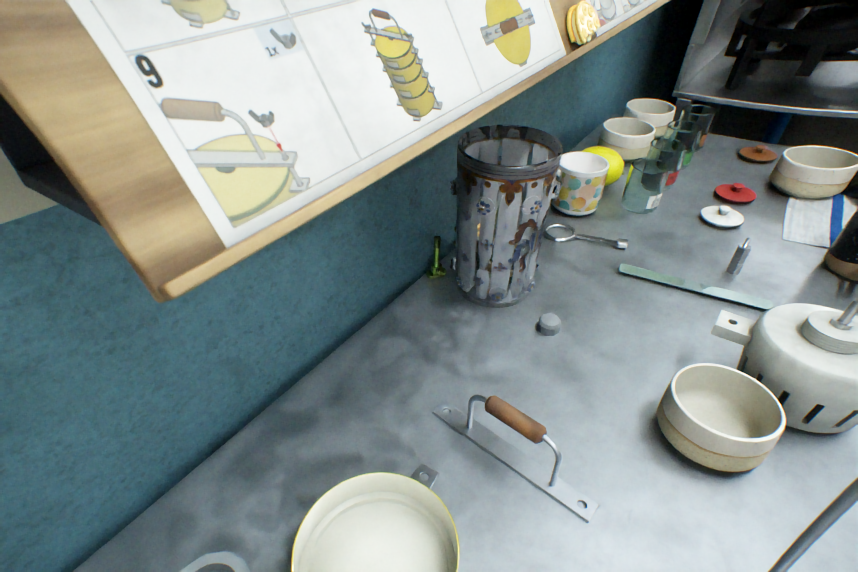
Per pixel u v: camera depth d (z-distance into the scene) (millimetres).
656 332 716
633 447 576
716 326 617
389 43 364
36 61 226
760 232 905
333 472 552
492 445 572
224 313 538
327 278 655
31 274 380
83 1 239
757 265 833
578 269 827
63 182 338
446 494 532
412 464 559
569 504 521
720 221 915
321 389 638
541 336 709
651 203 940
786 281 801
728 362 673
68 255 395
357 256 690
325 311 677
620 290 786
